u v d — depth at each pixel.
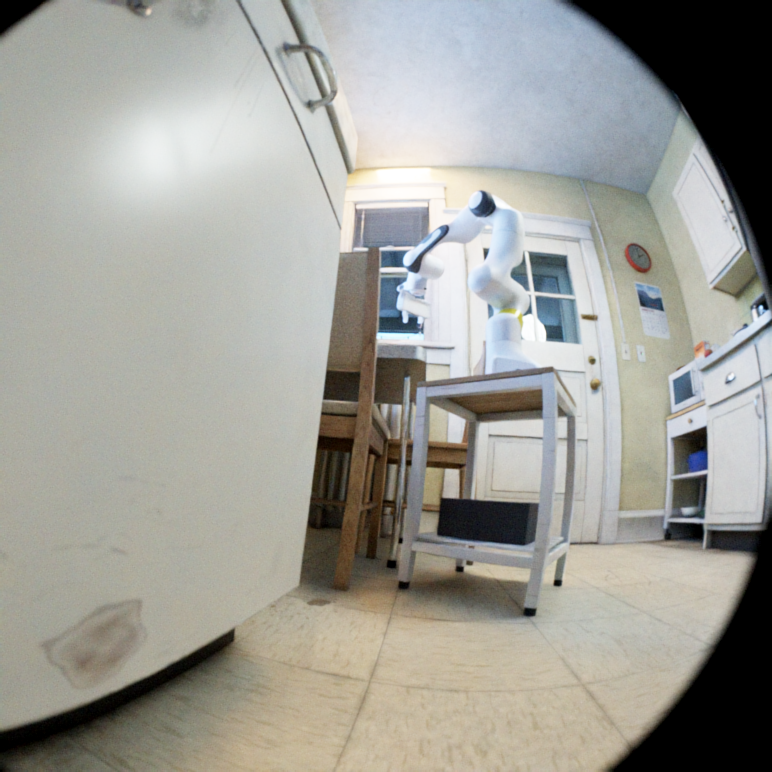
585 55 1.001
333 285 0.539
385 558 1.288
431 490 2.014
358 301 0.997
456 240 1.263
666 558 0.925
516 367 0.907
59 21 0.072
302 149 0.382
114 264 0.159
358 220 2.607
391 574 1.034
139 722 0.229
